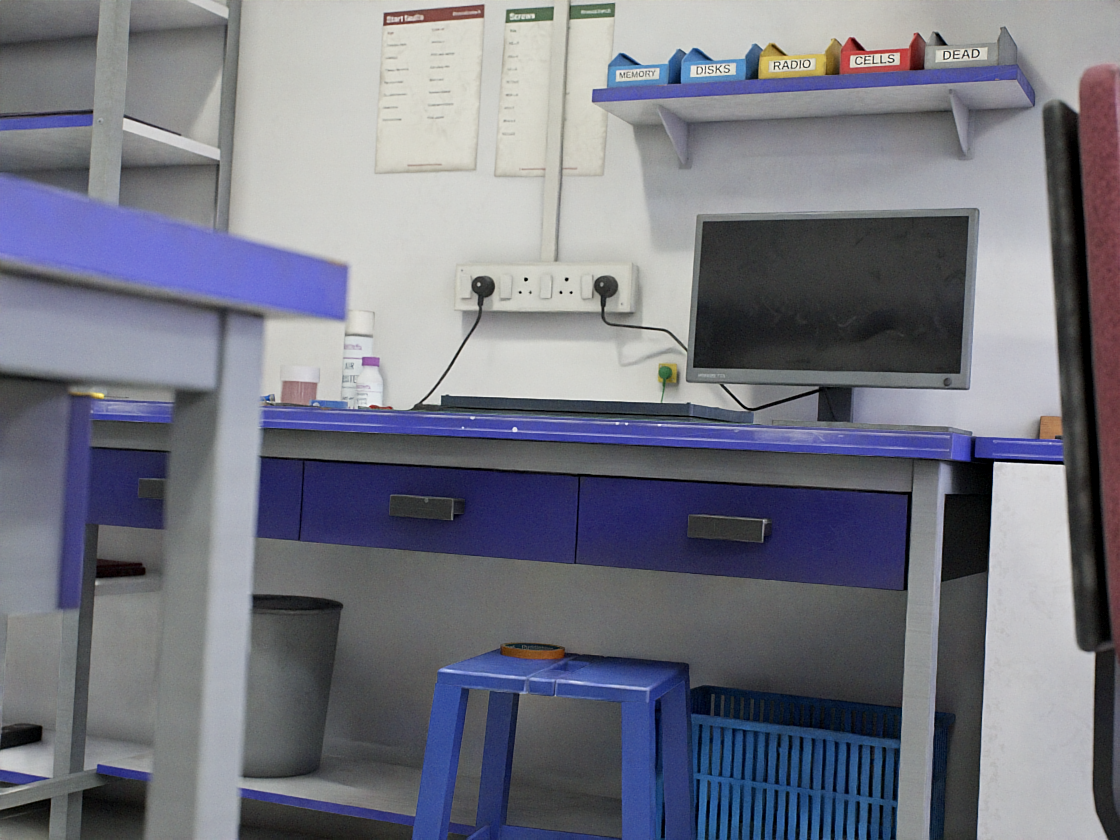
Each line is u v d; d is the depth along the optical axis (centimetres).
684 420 195.4
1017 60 238.3
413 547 208.9
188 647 74.2
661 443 190.1
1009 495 183.3
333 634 264.2
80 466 80.3
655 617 258.7
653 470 195.1
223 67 300.9
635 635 260.0
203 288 69.2
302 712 259.0
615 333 264.2
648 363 261.4
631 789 185.9
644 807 185.2
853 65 232.0
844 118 249.2
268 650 255.4
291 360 291.6
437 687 193.4
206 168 302.0
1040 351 234.8
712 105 246.9
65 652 266.3
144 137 277.7
